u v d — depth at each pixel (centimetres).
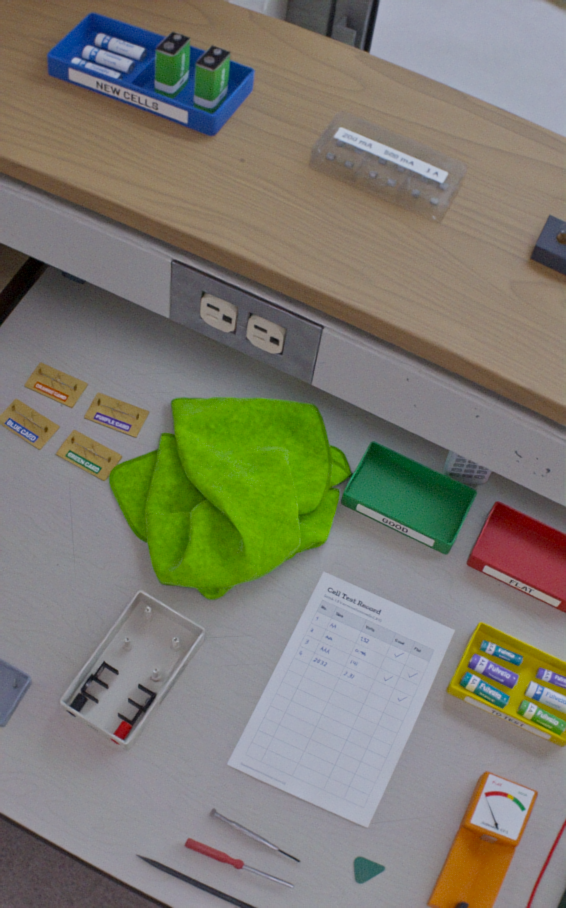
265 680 106.7
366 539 114.8
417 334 75.4
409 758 104.0
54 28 88.0
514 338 76.0
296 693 106.2
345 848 99.3
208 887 96.1
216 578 108.0
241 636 108.7
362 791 102.0
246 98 85.2
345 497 114.8
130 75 85.3
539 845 100.6
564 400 73.9
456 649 109.8
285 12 106.5
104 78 82.5
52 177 79.7
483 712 106.8
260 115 84.3
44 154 80.7
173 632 108.0
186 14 89.9
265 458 116.2
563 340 76.3
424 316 76.1
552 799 102.9
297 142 83.2
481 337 75.7
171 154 81.5
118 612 108.7
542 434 78.0
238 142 82.7
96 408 119.3
